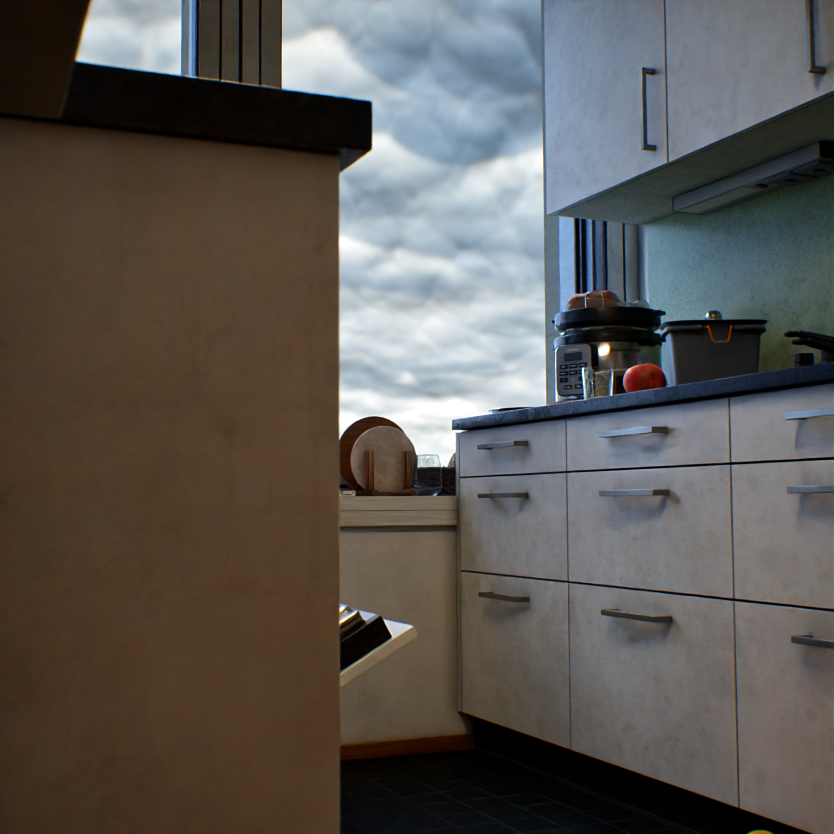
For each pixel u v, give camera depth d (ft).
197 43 11.617
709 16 9.511
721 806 7.850
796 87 8.583
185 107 2.189
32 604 2.074
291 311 2.295
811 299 9.959
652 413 8.369
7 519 2.068
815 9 8.426
